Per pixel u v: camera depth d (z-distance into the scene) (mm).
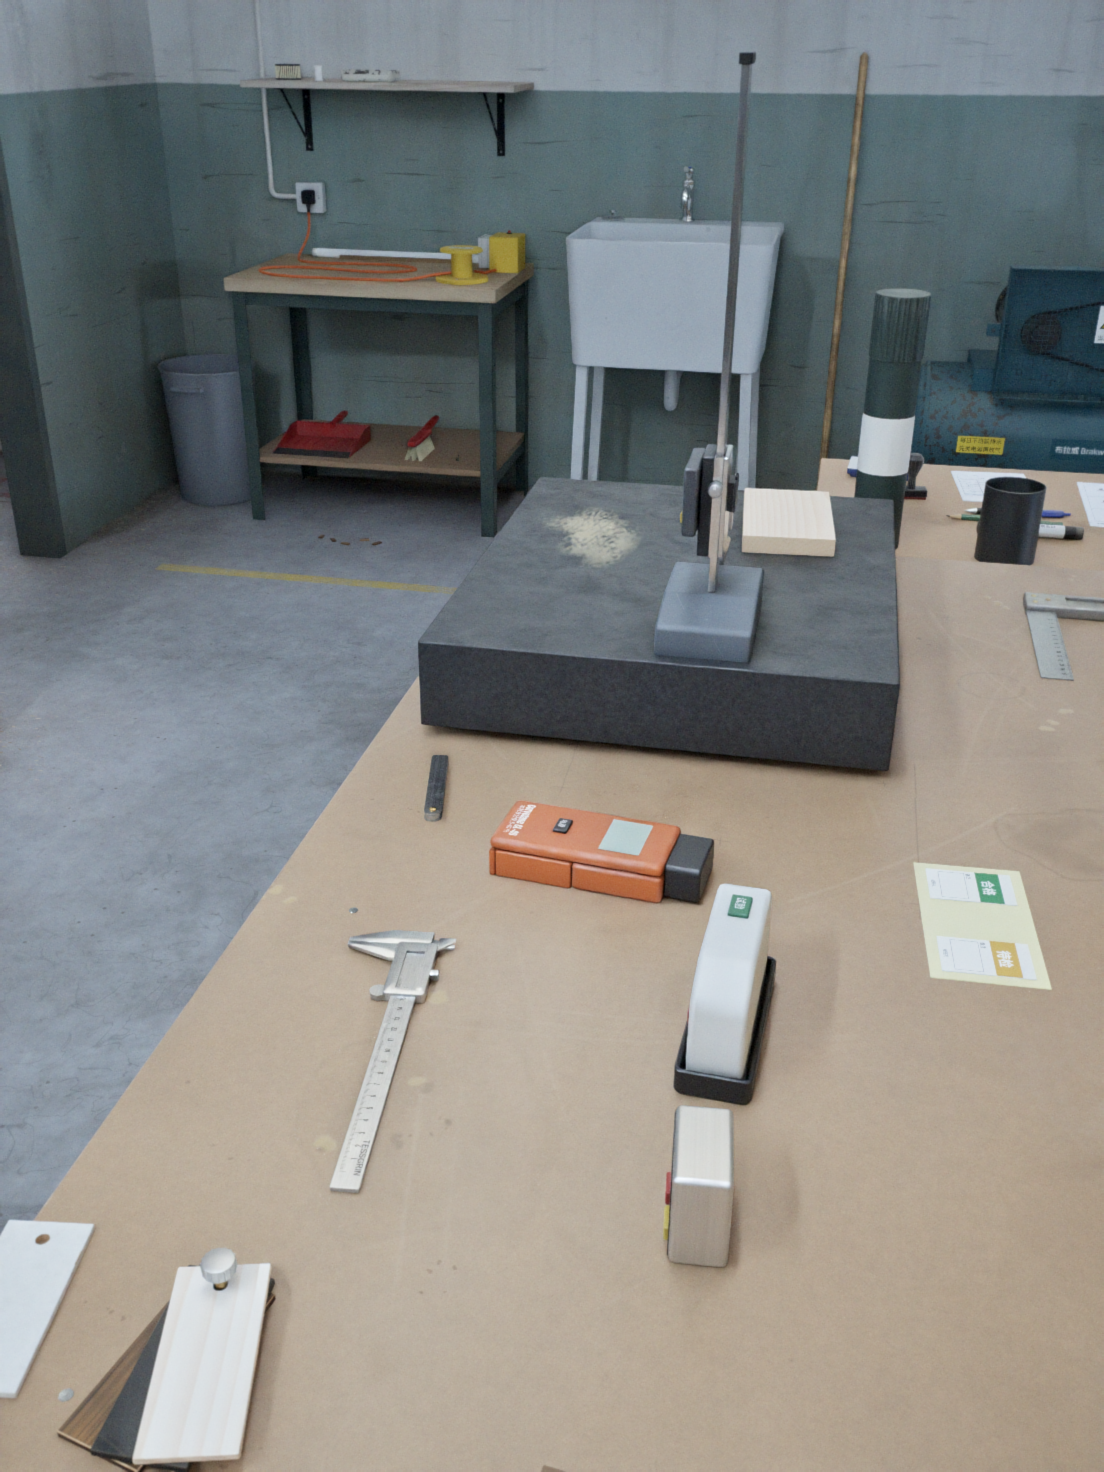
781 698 1153
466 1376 656
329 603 3758
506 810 1125
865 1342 675
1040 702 1311
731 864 1055
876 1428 634
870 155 4029
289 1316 686
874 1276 710
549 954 951
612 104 4109
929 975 934
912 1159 783
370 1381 654
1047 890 1026
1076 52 3820
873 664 1159
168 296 4550
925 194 4043
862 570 1359
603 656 1171
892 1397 648
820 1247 726
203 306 4629
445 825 1104
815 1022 889
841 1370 661
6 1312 683
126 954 2340
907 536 1859
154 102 4349
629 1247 725
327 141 4320
